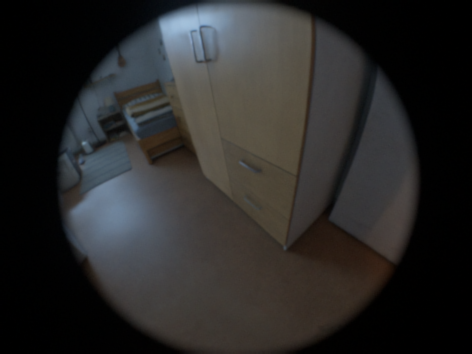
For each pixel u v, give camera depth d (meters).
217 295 0.810
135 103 2.128
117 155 2.311
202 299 0.800
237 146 0.792
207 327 0.693
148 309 0.765
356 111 0.669
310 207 0.857
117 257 1.025
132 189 1.612
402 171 0.578
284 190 0.656
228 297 0.798
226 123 0.765
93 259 1.012
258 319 0.703
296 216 0.770
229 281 0.862
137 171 1.876
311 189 0.726
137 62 2.766
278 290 0.797
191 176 1.665
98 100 2.647
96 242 1.131
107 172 1.951
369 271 0.781
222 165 1.058
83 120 2.616
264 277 0.858
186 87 0.923
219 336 0.658
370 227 0.826
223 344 0.628
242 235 1.078
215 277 0.886
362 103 0.681
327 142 0.598
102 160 2.262
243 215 1.205
